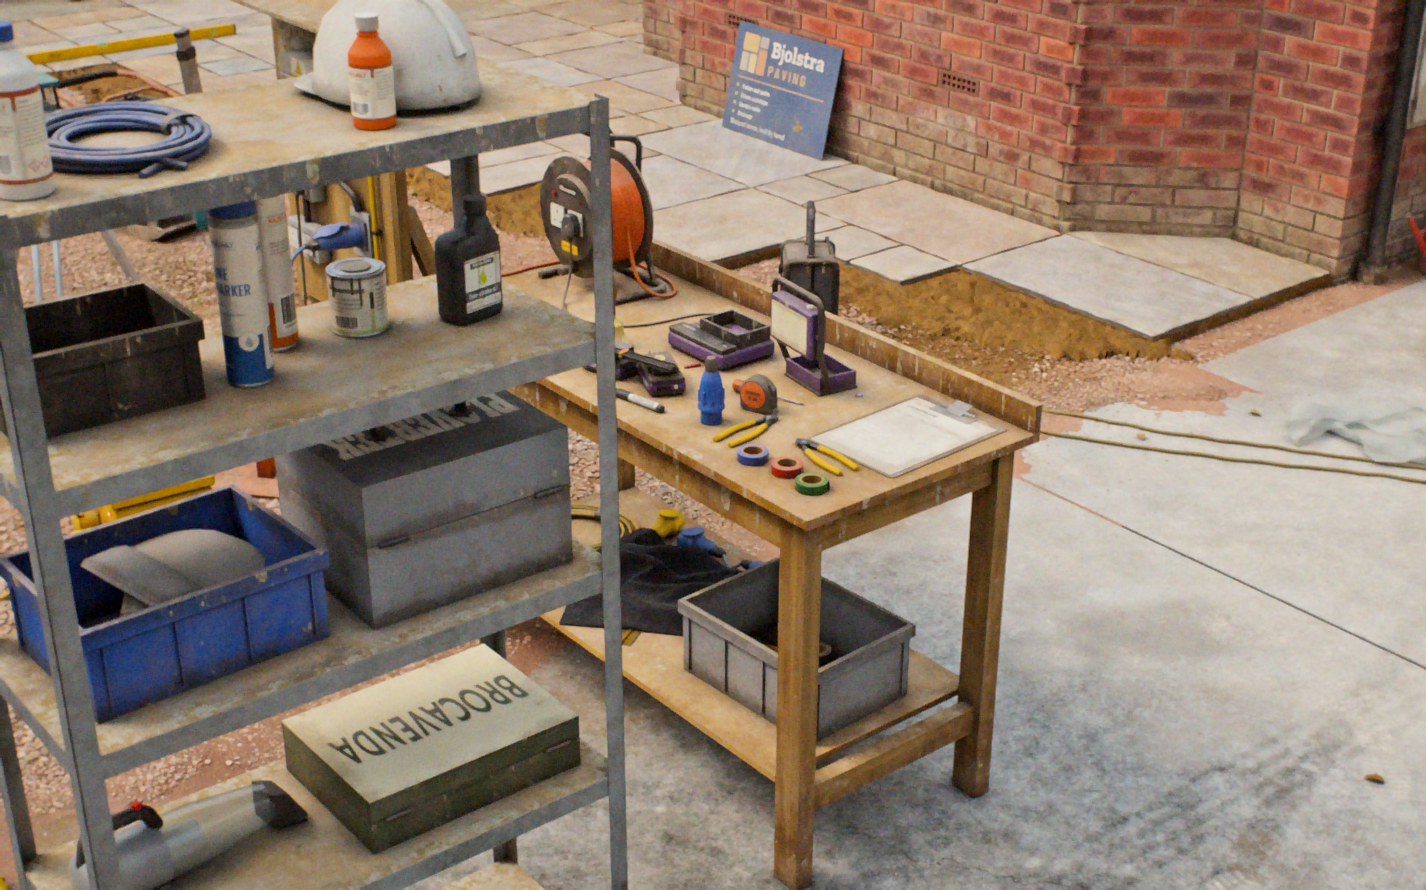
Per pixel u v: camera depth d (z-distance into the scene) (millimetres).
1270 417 5776
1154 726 4239
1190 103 6925
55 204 2249
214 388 2658
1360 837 3876
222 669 2713
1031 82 7101
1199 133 6970
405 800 2994
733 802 3968
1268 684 4402
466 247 2829
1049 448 5562
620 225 4177
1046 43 6989
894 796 3992
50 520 2370
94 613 2851
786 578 3426
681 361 3930
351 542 2818
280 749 4125
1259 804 3976
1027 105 7148
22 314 2254
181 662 2657
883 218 7313
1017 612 4694
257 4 4404
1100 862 3795
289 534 2818
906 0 7498
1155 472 5421
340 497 2805
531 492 2936
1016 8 7065
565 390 3798
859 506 3360
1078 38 6862
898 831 3882
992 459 3559
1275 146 6866
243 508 2921
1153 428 5667
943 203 7489
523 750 3122
